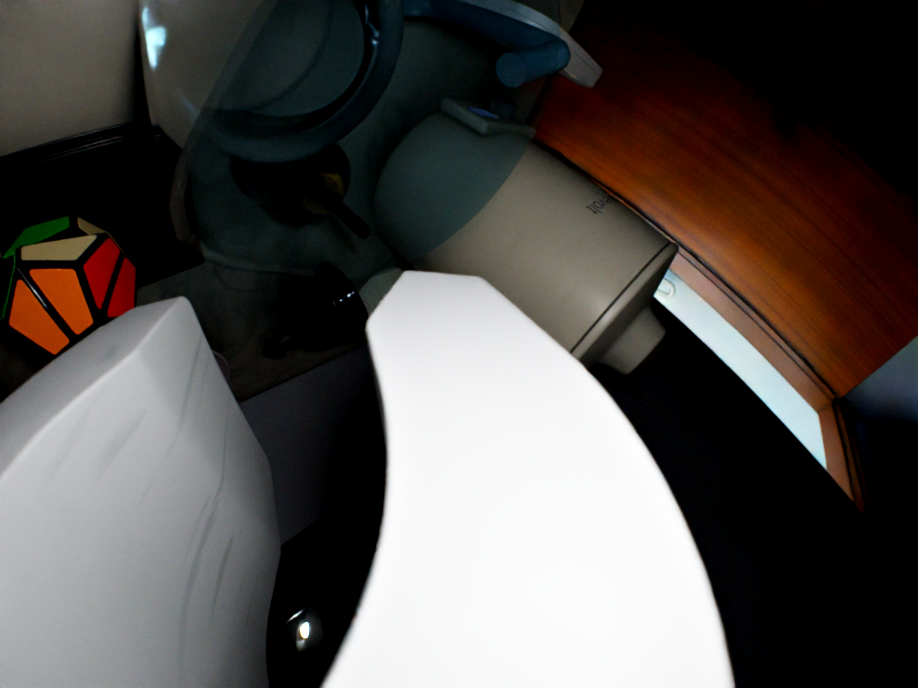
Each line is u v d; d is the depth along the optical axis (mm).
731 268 1500
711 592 447
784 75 1132
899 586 622
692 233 1563
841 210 1093
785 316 1400
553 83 1682
